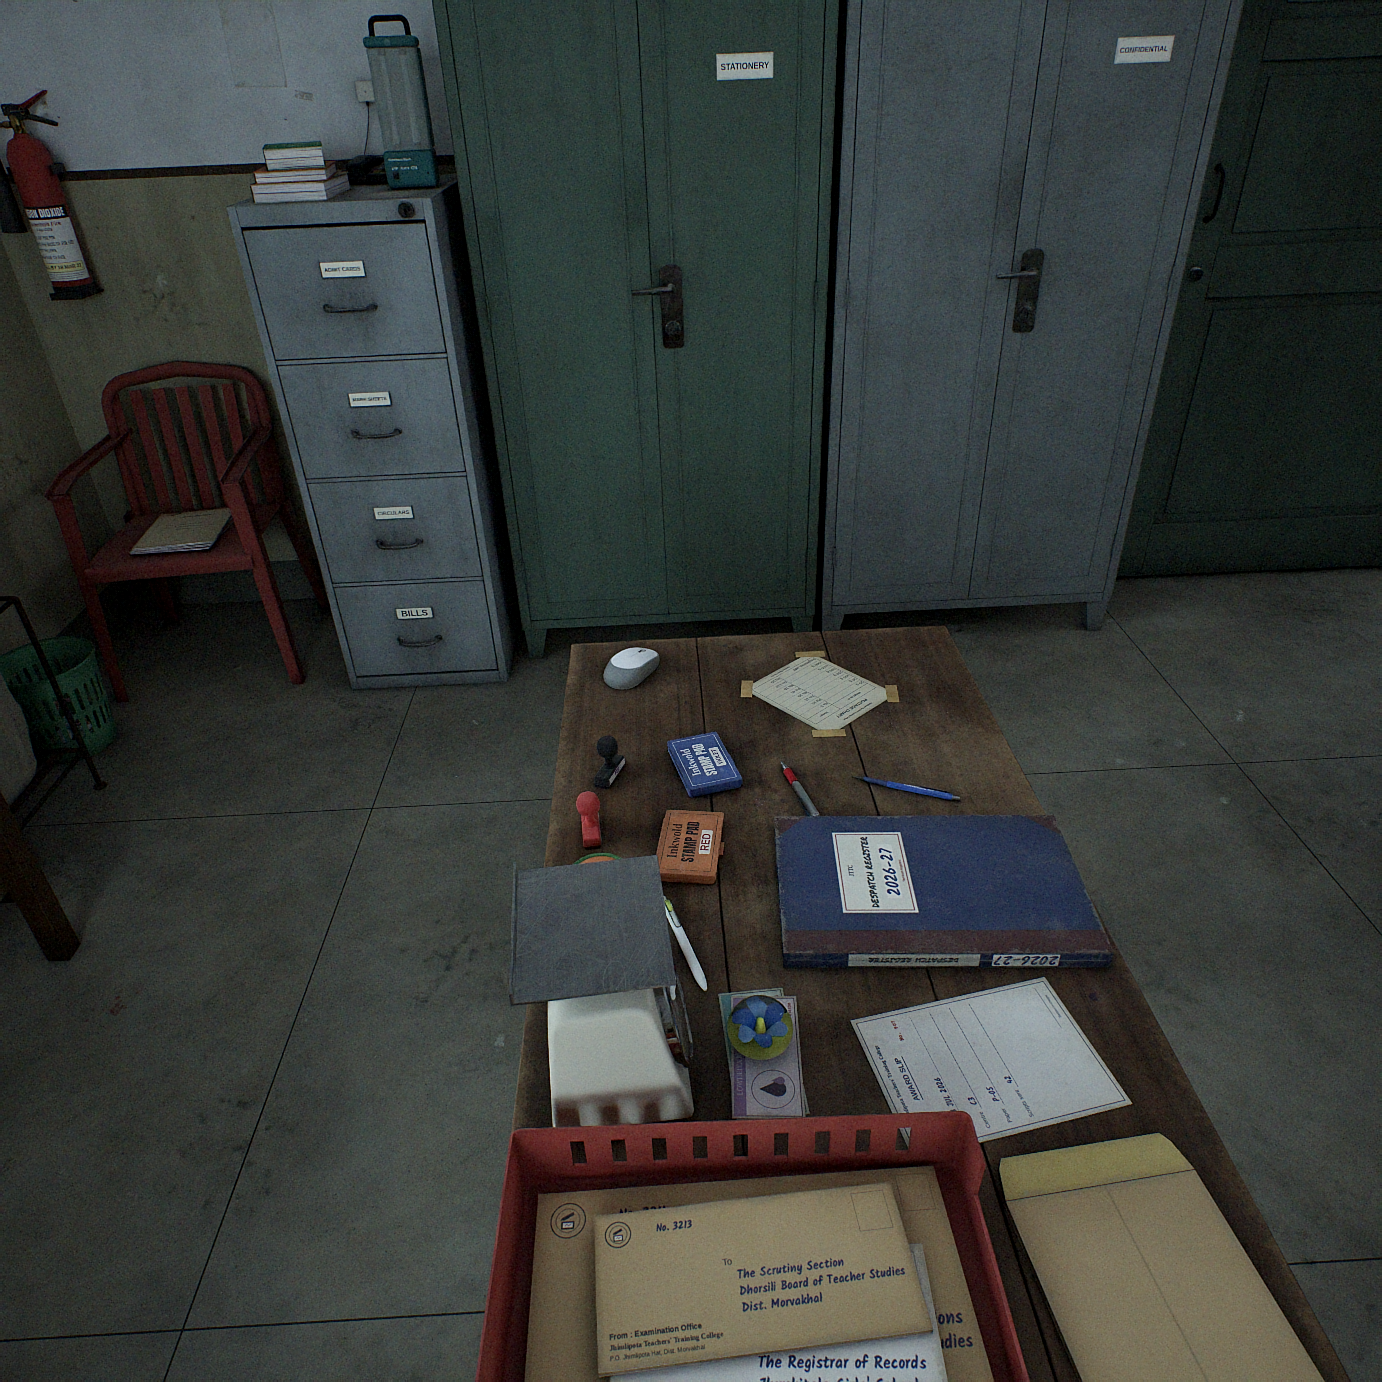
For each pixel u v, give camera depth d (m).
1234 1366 0.692
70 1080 1.817
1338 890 2.110
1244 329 2.934
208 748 2.707
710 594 2.950
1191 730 2.618
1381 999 1.868
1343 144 2.675
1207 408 3.060
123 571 2.728
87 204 2.779
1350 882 2.128
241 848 2.350
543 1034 0.959
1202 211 2.752
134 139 2.699
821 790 1.263
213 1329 1.446
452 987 1.971
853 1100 0.886
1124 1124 0.858
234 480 2.668
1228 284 2.858
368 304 2.359
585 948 0.803
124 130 2.687
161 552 2.794
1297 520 3.265
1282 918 2.048
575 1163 0.822
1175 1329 0.713
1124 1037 0.933
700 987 1.001
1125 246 2.469
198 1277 1.510
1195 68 2.268
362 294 2.347
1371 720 2.628
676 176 2.345
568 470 2.725
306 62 2.620
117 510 3.267
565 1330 0.719
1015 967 1.008
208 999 1.967
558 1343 0.712
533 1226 0.796
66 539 2.679
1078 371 2.634
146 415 2.985
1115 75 2.269
